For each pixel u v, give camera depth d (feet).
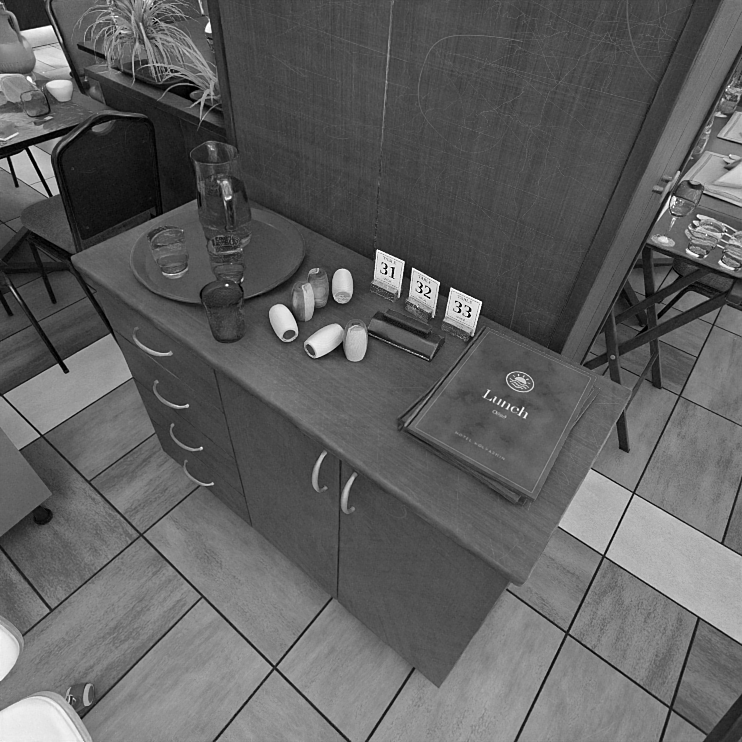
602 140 2.653
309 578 5.262
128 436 6.340
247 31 3.717
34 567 5.200
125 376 7.005
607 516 5.911
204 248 4.067
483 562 2.696
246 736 4.330
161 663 4.671
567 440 2.961
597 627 5.070
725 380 7.520
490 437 2.826
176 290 3.695
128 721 4.360
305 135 3.927
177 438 5.178
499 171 3.103
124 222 6.915
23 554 5.284
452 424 2.874
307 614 5.022
